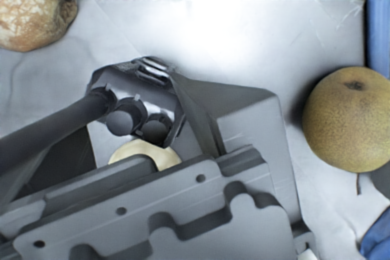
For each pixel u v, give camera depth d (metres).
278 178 0.095
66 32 0.257
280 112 0.085
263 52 0.255
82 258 0.063
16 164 0.079
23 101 0.277
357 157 0.204
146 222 0.068
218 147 0.095
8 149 0.076
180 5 0.246
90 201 0.065
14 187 0.084
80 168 0.124
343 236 0.308
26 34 0.216
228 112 0.083
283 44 0.252
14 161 0.078
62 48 0.261
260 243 0.071
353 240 0.309
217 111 0.086
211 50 0.256
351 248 0.312
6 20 0.203
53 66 0.266
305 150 0.281
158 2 0.246
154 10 0.248
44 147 0.093
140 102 0.153
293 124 0.273
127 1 0.247
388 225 0.299
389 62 0.253
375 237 0.304
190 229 0.069
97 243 0.067
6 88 0.274
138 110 0.149
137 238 0.069
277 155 0.091
